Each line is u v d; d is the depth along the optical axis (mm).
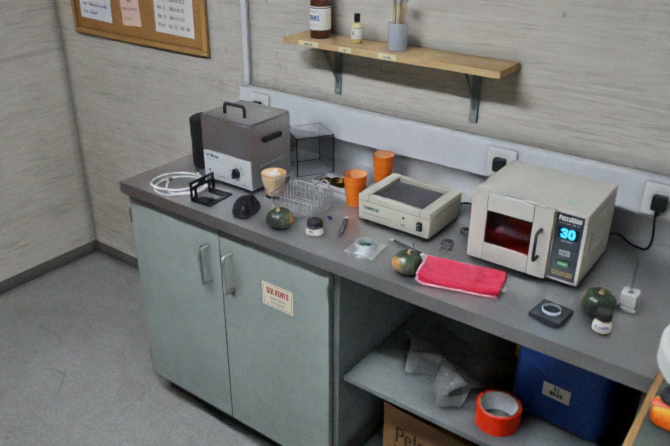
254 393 2139
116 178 3175
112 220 3325
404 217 1790
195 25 2494
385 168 2078
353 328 1893
